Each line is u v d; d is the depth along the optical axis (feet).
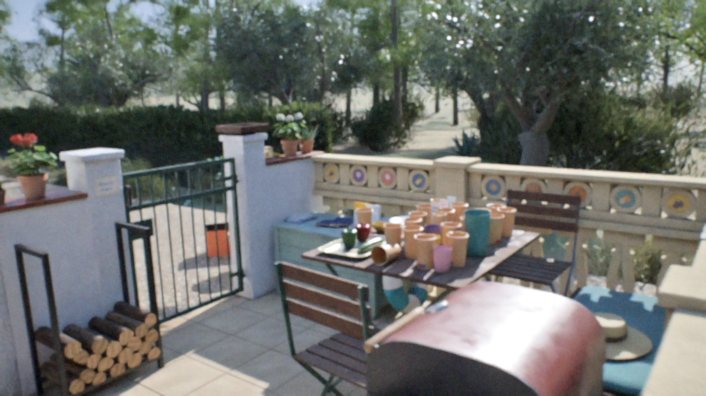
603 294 9.811
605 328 7.778
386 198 13.116
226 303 12.986
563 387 3.526
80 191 9.780
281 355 10.354
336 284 6.193
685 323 3.909
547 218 10.906
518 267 10.241
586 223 10.477
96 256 9.874
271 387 9.246
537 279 9.588
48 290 8.197
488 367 3.451
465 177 11.779
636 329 8.331
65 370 8.990
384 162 12.939
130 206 10.517
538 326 3.974
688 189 9.437
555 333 3.922
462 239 7.538
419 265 7.604
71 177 9.887
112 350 9.081
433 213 9.357
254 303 12.921
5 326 8.795
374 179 13.365
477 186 11.799
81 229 9.642
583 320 4.224
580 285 10.894
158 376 9.695
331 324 6.465
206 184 31.352
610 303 9.405
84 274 9.765
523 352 3.615
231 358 10.286
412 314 4.884
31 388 9.204
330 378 7.665
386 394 3.987
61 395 8.572
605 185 10.263
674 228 9.666
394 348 3.869
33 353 8.986
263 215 13.169
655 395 3.026
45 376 9.075
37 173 9.176
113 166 9.970
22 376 9.065
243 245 13.016
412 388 3.837
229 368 9.917
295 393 9.044
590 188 10.450
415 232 7.958
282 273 6.798
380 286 11.893
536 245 11.287
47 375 8.983
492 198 11.644
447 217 9.071
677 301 4.186
